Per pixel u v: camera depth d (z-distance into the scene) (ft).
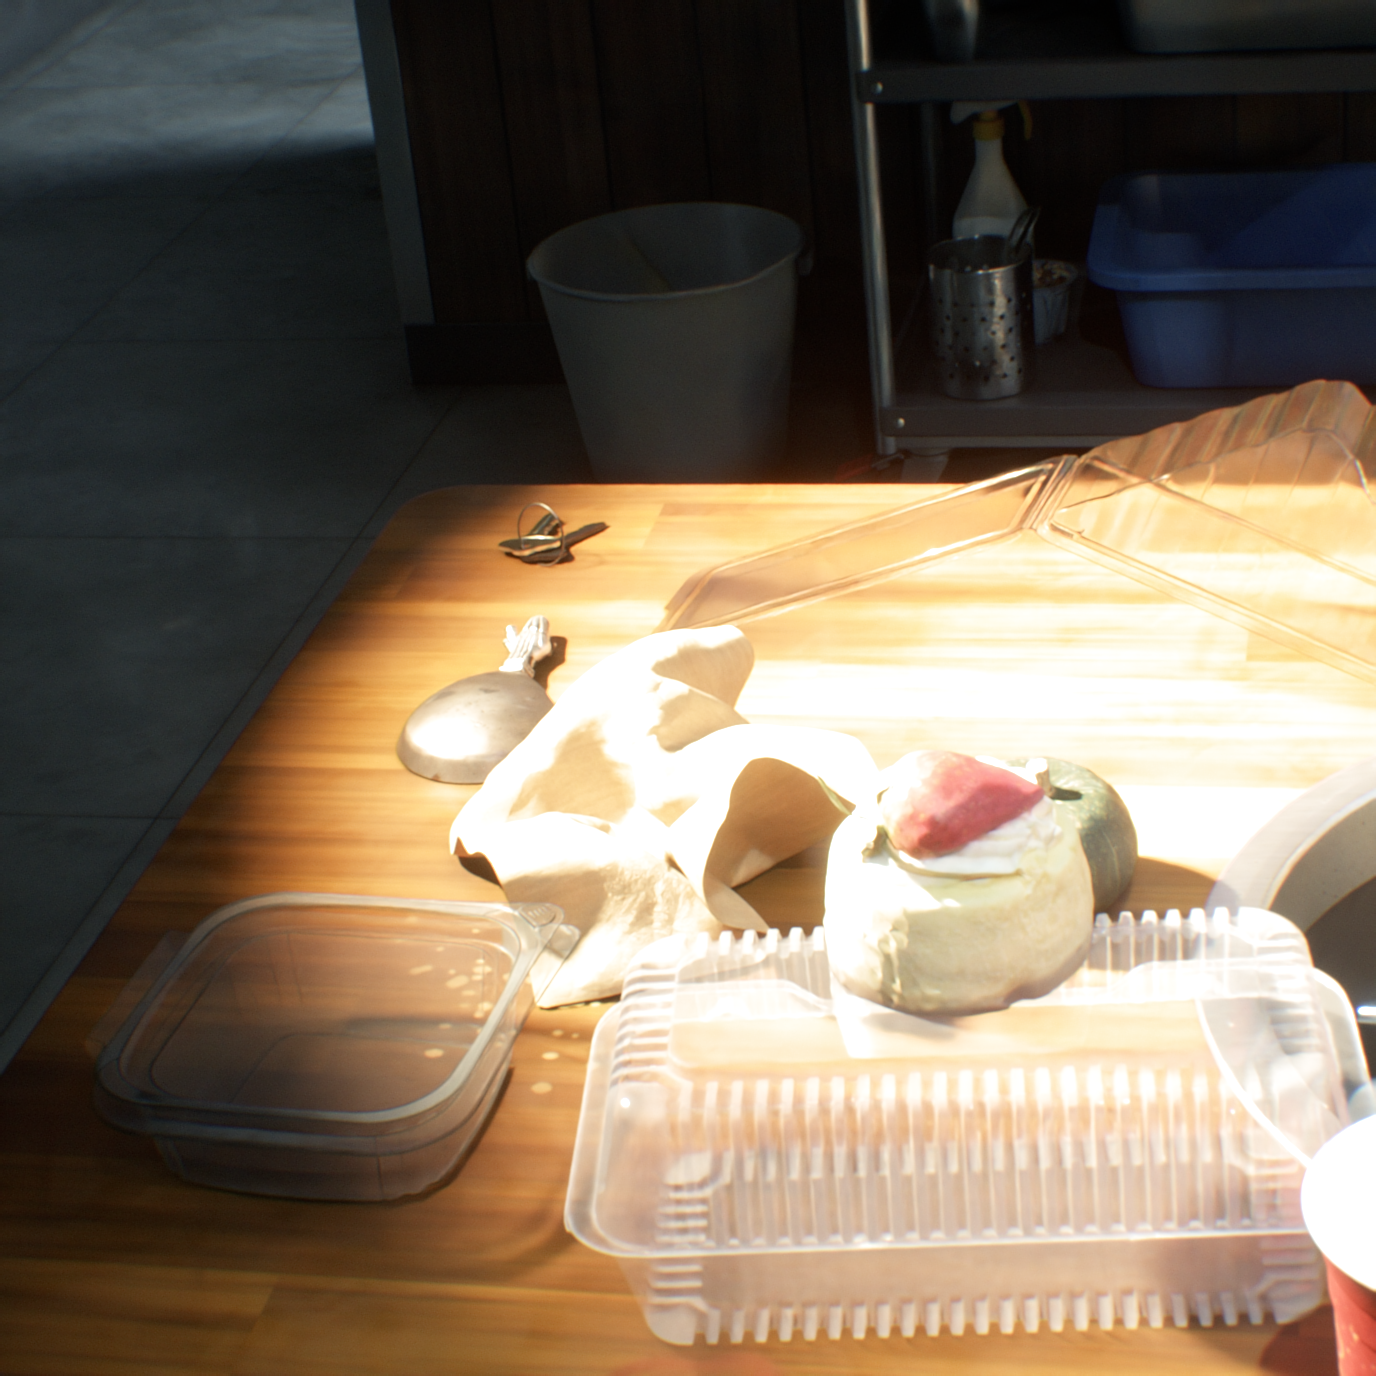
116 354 12.271
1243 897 3.372
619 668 3.600
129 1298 2.916
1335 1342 2.700
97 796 8.800
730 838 3.474
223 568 10.214
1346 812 3.530
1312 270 9.257
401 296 11.473
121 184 14.470
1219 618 4.033
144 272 13.209
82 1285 2.941
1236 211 10.235
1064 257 10.717
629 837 3.543
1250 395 9.567
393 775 3.842
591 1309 2.837
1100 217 9.896
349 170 14.335
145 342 12.372
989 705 3.867
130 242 13.622
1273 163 10.536
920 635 4.068
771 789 3.373
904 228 10.932
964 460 10.477
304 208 13.850
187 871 3.665
